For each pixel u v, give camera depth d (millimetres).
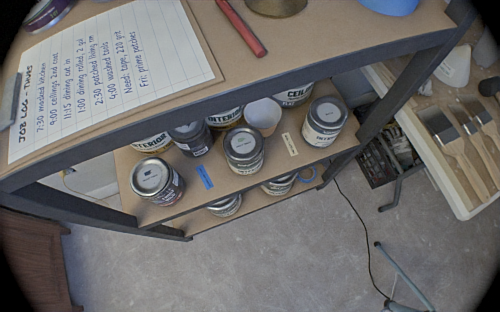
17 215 872
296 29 309
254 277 1133
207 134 663
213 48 298
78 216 419
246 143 601
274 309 1075
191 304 1089
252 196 1127
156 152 717
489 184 534
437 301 1048
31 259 843
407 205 1246
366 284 1103
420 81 456
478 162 558
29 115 264
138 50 297
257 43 282
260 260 1163
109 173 1118
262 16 320
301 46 296
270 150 729
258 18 319
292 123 764
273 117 762
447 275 1094
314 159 715
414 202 1251
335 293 1094
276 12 312
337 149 726
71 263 1159
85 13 344
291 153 723
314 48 294
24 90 281
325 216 1238
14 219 827
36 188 327
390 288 1090
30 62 303
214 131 759
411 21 317
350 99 1389
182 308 1081
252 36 287
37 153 243
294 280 1123
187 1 339
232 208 979
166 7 330
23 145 247
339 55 291
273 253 1174
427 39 322
